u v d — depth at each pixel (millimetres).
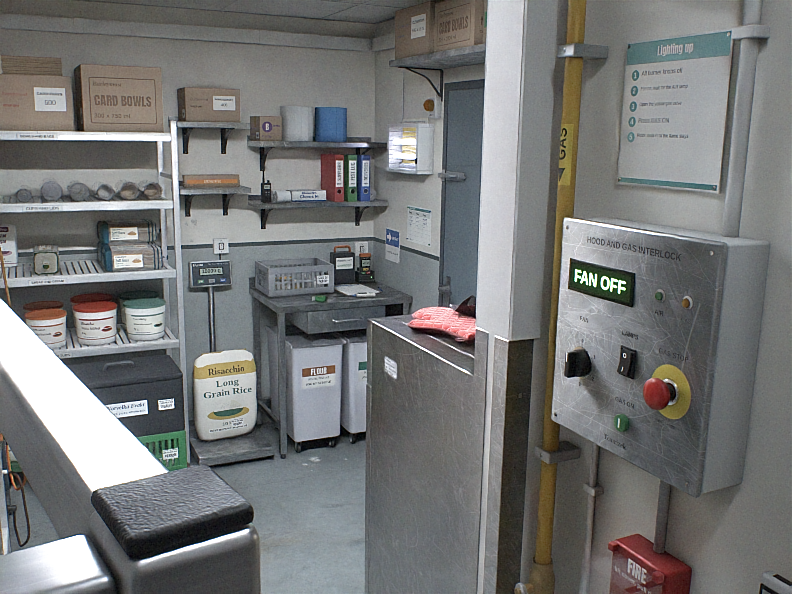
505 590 1368
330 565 3363
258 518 3763
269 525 3697
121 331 4294
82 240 4313
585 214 1222
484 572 1389
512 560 1362
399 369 1856
